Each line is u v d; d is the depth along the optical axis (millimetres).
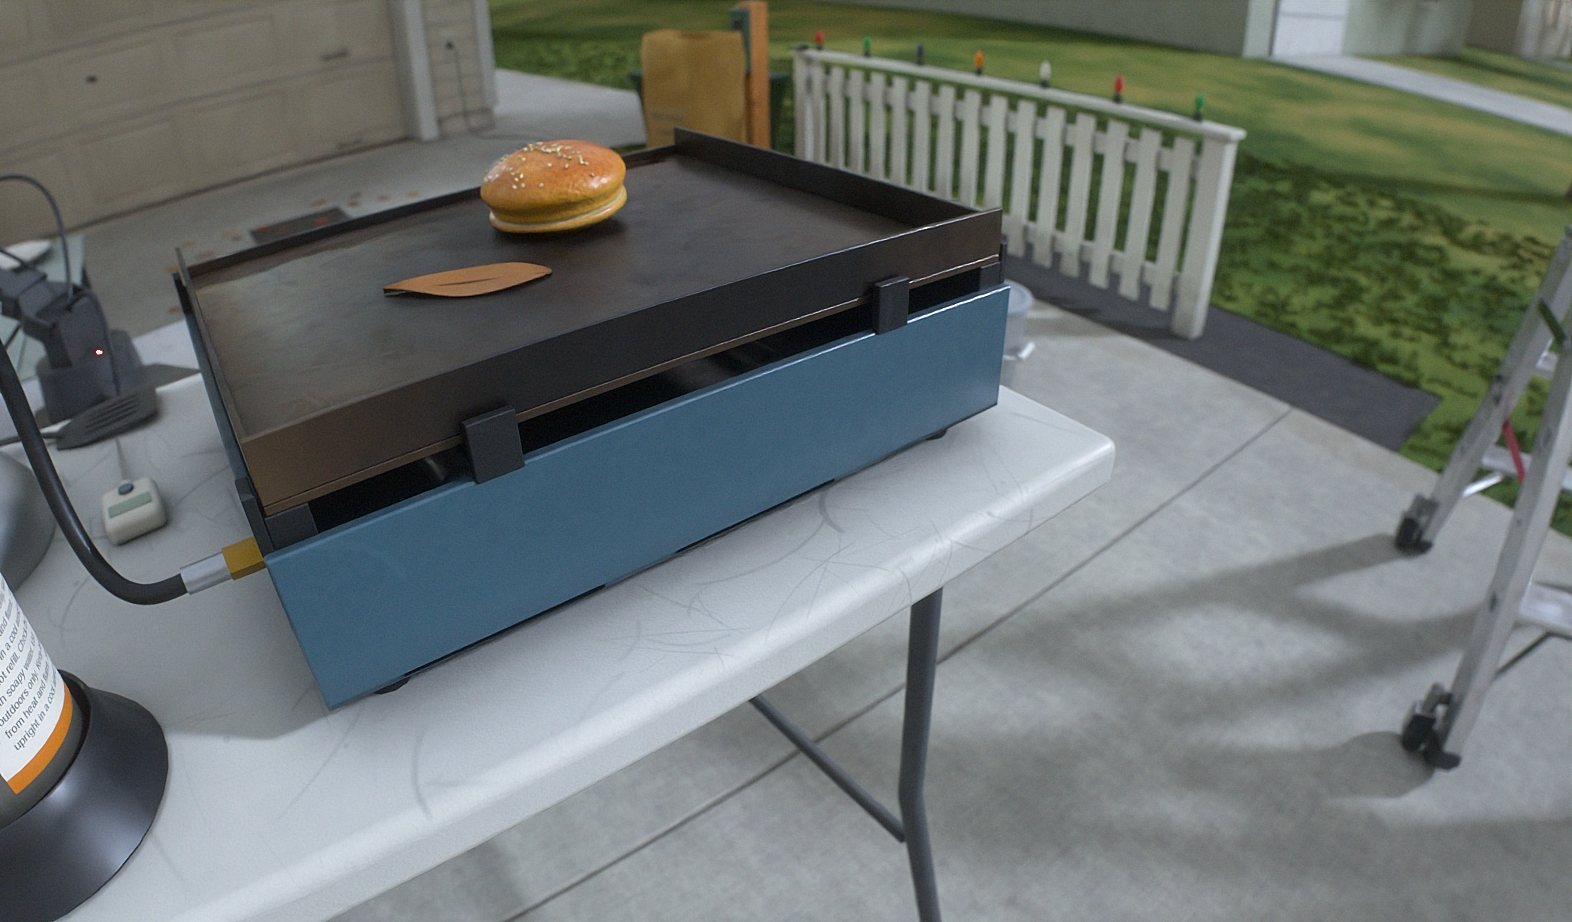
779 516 552
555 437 584
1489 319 2691
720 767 1286
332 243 633
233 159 4697
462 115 5267
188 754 389
